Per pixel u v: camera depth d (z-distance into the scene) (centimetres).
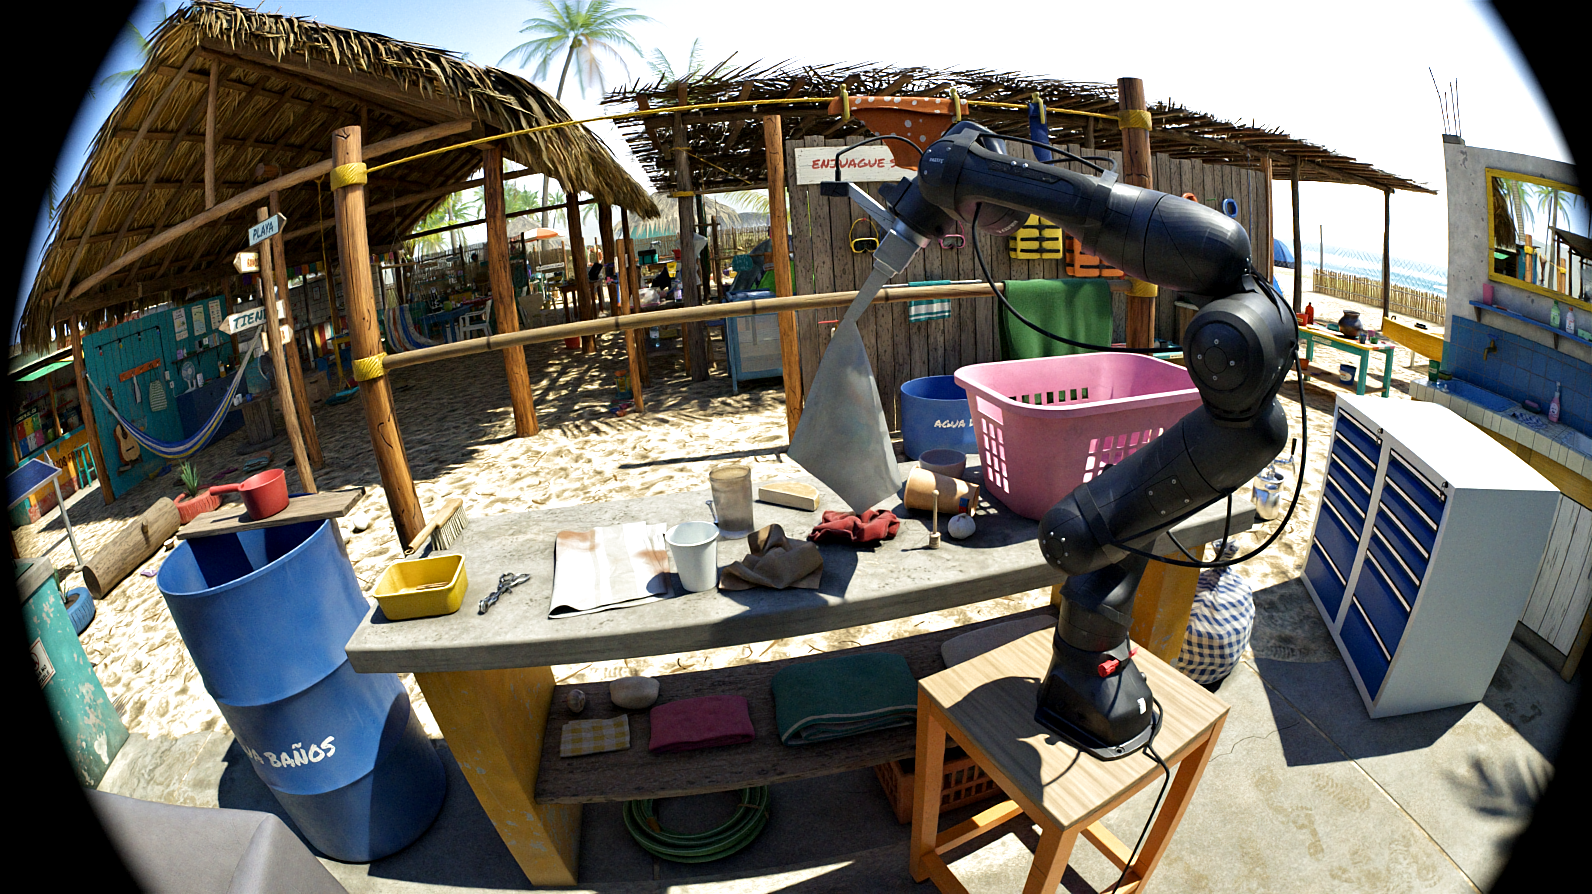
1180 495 67.8
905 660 153.8
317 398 692.5
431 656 91.7
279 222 243.3
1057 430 110.6
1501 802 73.0
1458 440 133.1
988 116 568.3
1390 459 146.4
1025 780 79.9
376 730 121.7
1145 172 143.6
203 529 109.7
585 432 482.0
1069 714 88.0
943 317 390.2
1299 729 140.4
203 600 85.4
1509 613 103.3
